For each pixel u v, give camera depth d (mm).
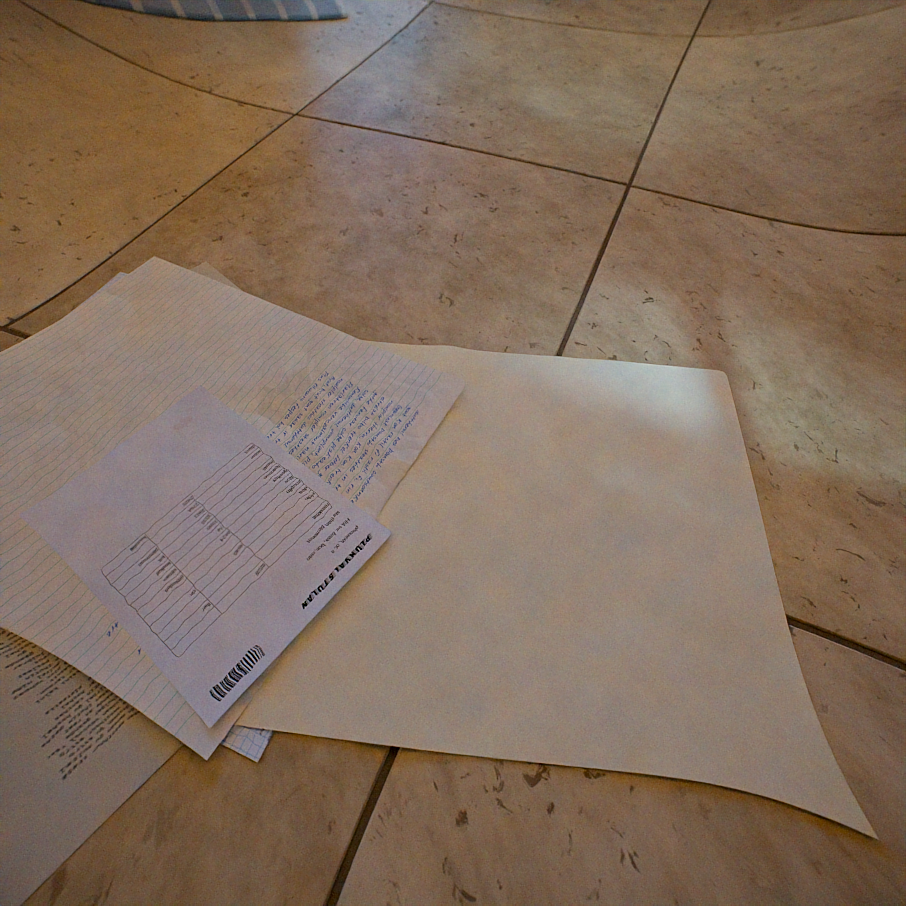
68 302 471
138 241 524
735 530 350
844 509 360
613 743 276
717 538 346
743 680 295
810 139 649
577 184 591
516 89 735
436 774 270
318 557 332
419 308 470
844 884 257
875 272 507
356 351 436
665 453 384
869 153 621
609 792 266
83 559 331
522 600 321
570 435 390
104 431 387
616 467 374
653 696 290
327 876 247
